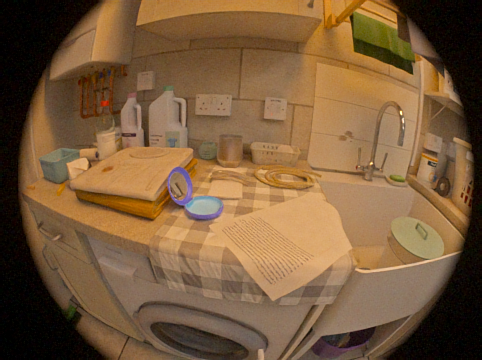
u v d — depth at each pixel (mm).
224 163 688
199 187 558
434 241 445
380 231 819
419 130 736
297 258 321
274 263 314
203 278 335
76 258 438
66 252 442
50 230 434
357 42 530
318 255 326
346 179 802
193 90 818
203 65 775
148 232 359
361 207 792
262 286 313
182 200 451
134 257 402
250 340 441
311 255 327
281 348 528
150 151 592
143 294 470
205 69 781
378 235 826
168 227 381
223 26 576
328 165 873
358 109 766
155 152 585
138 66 787
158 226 381
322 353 695
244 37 715
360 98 747
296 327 457
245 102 820
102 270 465
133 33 702
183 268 331
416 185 740
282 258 321
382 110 671
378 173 856
